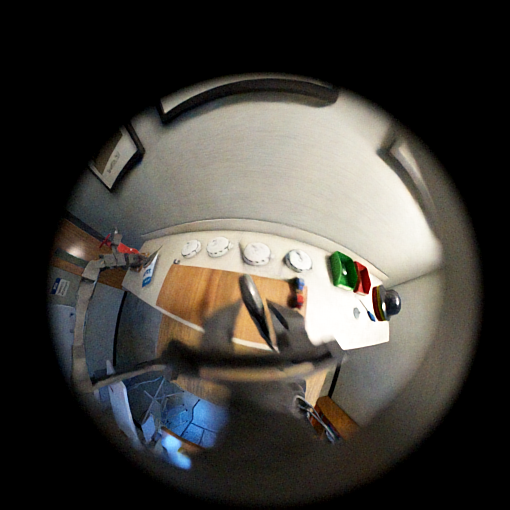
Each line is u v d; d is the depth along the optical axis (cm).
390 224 13.9
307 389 32.4
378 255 31.7
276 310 9.8
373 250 31.2
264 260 37.8
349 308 37.0
